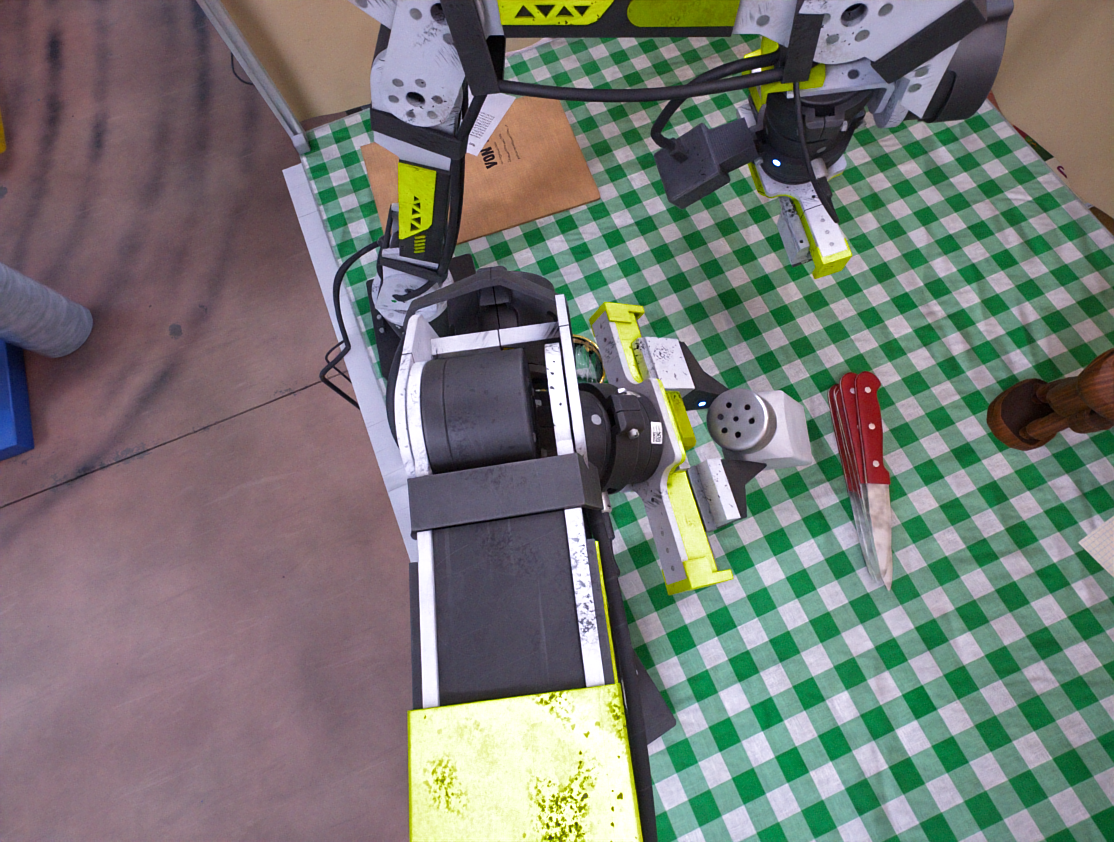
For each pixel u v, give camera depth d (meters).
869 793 0.548
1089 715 0.560
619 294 0.731
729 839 0.542
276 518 1.538
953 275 0.714
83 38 2.146
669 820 0.550
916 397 0.667
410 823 0.174
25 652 1.466
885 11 0.280
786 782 0.554
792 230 0.440
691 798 0.554
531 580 0.199
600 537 0.253
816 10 0.281
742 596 0.609
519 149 0.807
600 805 0.172
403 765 1.337
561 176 0.788
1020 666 0.575
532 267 0.750
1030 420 0.632
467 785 0.176
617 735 0.178
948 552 0.612
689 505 0.333
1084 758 0.549
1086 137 0.717
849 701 0.573
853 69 0.332
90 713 1.412
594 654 0.188
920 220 0.741
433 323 0.656
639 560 0.627
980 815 0.539
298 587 1.478
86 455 1.625
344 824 1.307
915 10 0.279
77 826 1.339
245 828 1.316
